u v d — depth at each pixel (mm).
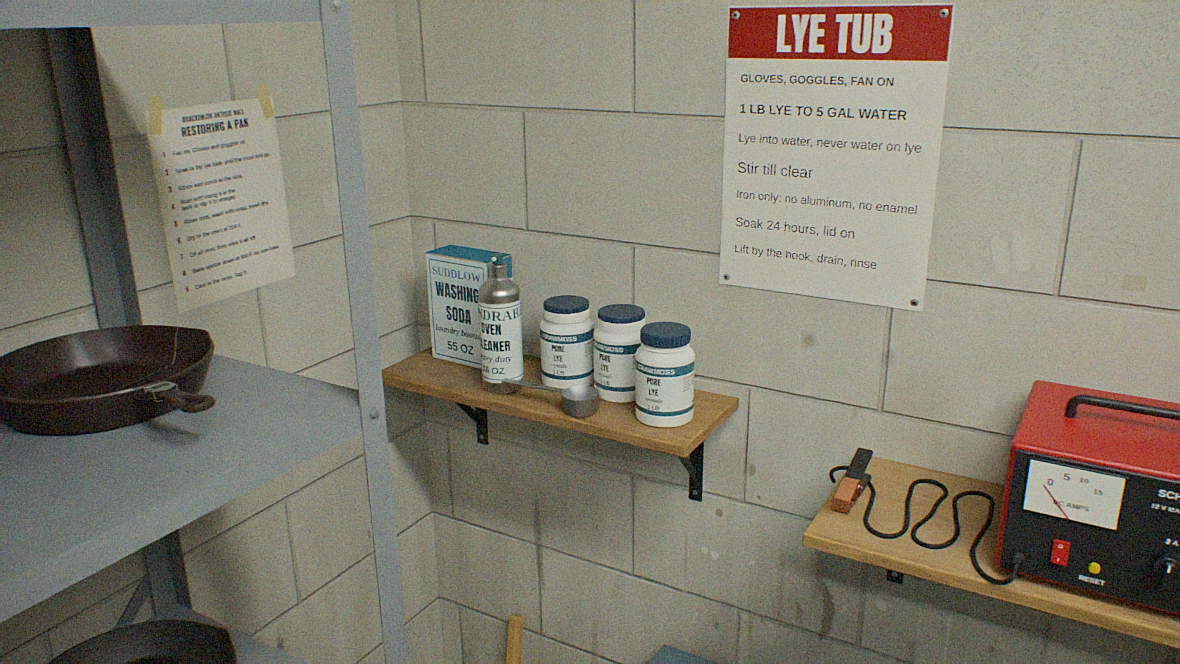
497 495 1793
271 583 1547
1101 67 1094
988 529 1178
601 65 1423
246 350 1429
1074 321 1186
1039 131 1146
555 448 1686
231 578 1471
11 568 711
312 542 1615
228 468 863
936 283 1260
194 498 830
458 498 1850
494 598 1879
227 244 1368
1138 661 1266
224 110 1329
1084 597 1041
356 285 962
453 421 1797
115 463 875
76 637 1255
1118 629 1010
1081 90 1111
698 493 1550
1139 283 1137
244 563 1490
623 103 1422
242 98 1353
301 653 1633
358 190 944
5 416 929
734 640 1603
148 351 1113
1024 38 1126
